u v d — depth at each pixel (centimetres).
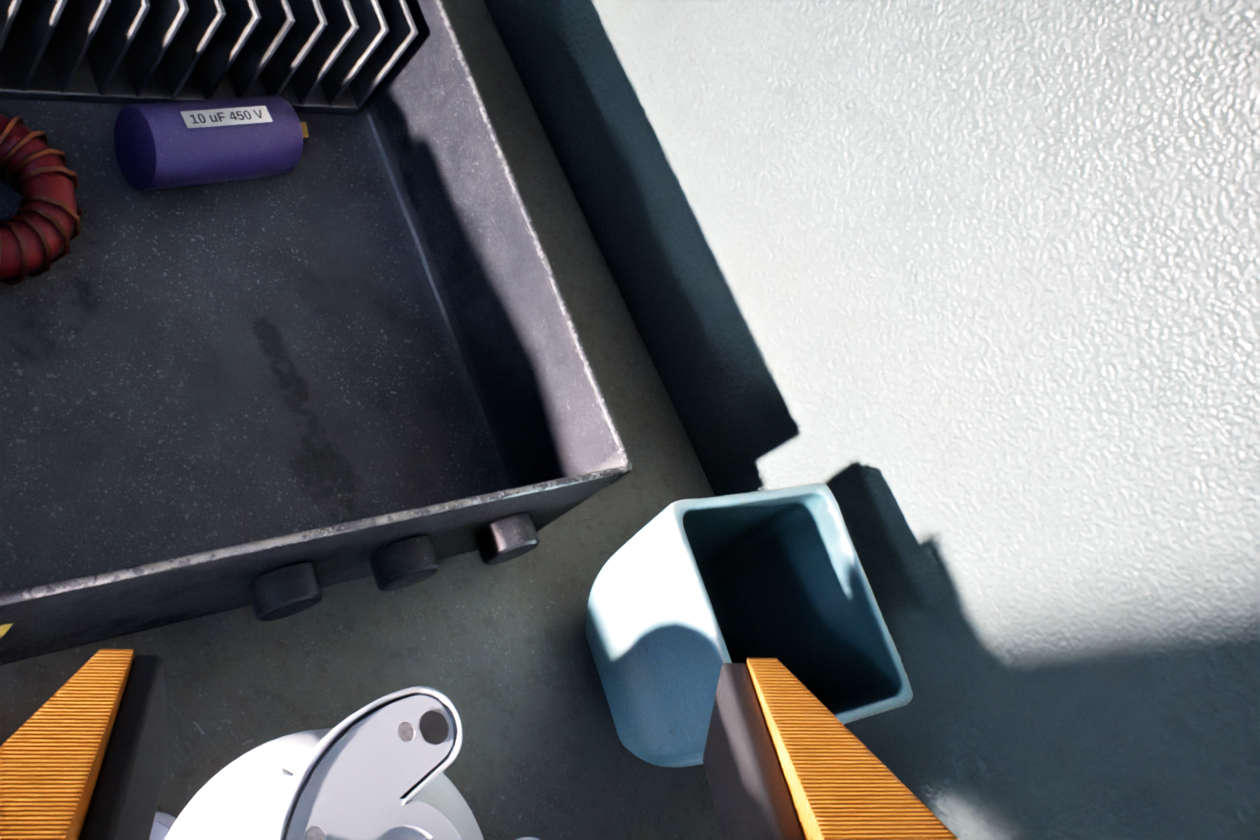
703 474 58.8
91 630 37.5
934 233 49.2
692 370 59.2
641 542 45.2
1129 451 45.0
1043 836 49.6
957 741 51.8
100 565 40.2
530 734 47.1
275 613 39.3
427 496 48.8
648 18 58.0
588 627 49.6
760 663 9.5
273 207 50.7
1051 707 48.6
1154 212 43.1
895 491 52.2
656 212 59.4
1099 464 45.8
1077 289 45.4
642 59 58.6
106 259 45.2
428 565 42.1
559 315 48.1
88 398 42.5
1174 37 41.8
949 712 51.9
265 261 49.2
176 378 44.7
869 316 51.9
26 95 46.0
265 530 44.1
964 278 48.6
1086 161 44.5
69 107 47.1
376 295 51.7
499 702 46.9
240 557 36.2
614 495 54.9
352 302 50.8
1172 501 44.1
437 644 46.4
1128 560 45.6
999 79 46.4
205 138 46.4
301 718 42.1
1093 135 44.2
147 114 45.3
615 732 49.3
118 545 40.8
